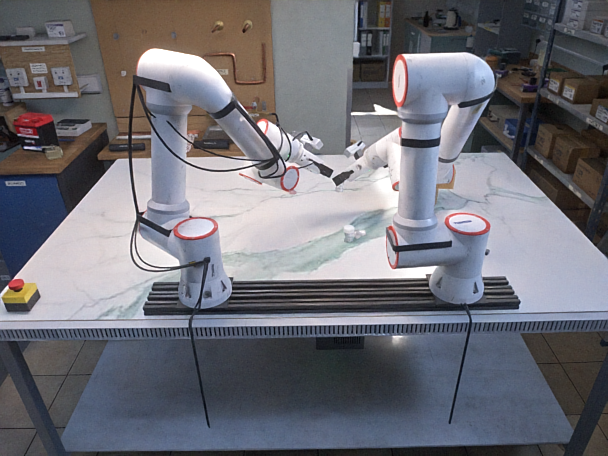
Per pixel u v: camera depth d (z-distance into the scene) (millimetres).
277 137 1470
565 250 1582
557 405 1822
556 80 2956
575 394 2149
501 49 4136
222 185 2057
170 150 1209
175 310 1325
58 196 2436
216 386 1932
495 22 4640
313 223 1762
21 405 2140
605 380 1474
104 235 1710
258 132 1189
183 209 1310
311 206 1878
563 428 1734
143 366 2030
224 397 1883
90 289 1436
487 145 4229
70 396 2183
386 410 1819
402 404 1842
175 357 2073
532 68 3947
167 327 1293
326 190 2000
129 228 1750
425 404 1840
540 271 1482
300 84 2828
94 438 1728
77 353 2418
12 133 2563
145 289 1433
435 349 2091
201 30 2634
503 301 1313
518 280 1444
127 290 1430
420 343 2125
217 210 1861
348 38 2702
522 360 2026
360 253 1585
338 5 2613
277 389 1915
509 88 3394
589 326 1305
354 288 1374
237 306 1313
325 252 1593
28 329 1294
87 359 2382
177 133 1228
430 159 1134
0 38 2449
